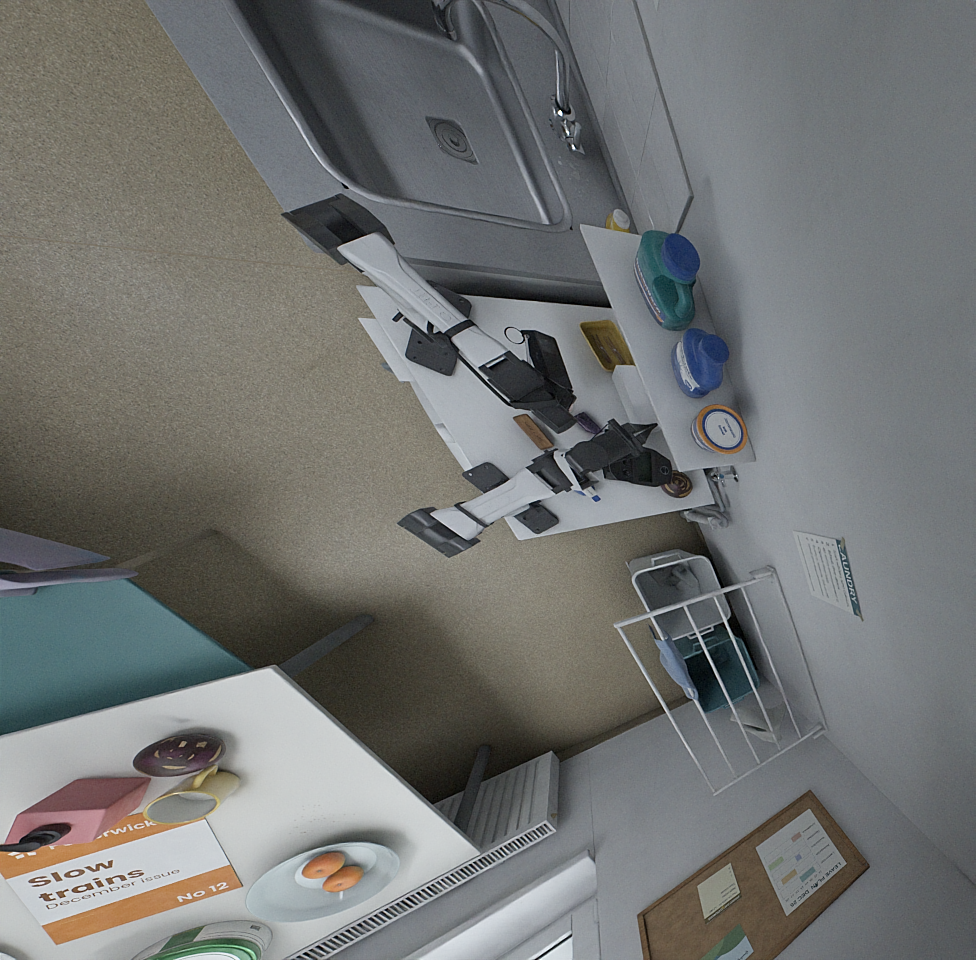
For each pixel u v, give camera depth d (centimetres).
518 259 92.9
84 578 80.9
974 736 79.6
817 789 152.1
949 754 91.5
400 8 81.3
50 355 98.4
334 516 132.2
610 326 109.4
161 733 85.1
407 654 150.7
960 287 43.0
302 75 77.7
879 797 145.1
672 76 66.3
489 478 101.3
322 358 123.7
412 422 138.4
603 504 119.2
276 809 97.8
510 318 97.8
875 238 48.7
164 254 104.5
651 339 85.6
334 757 102.1
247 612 125.5
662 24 62.8
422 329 80.5
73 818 74.9
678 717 207.6
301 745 98.1
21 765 76.1
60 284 97.3
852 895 114.5
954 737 86.2
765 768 165.8
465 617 158.9
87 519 106.0
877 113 42.1
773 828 137.2
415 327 81.7
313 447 126.4
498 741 175.3
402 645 149.3
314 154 73.2
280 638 130.8
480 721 169.6
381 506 138.2
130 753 83.3
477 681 165.9
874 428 63.8
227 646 124.6
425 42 85.9
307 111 74.7
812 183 52.8
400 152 87.1
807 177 53.0
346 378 127.4
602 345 109.5
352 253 59.3
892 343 53.6
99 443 104.7
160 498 111.9
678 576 200.6
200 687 86.9
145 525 111.4
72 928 83.4
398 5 80.8
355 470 132.8
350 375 127.8
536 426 103.2
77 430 102.5
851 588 94.1
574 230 97.9
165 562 114.6
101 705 92.9
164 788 86.9
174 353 108.4
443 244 85.3
